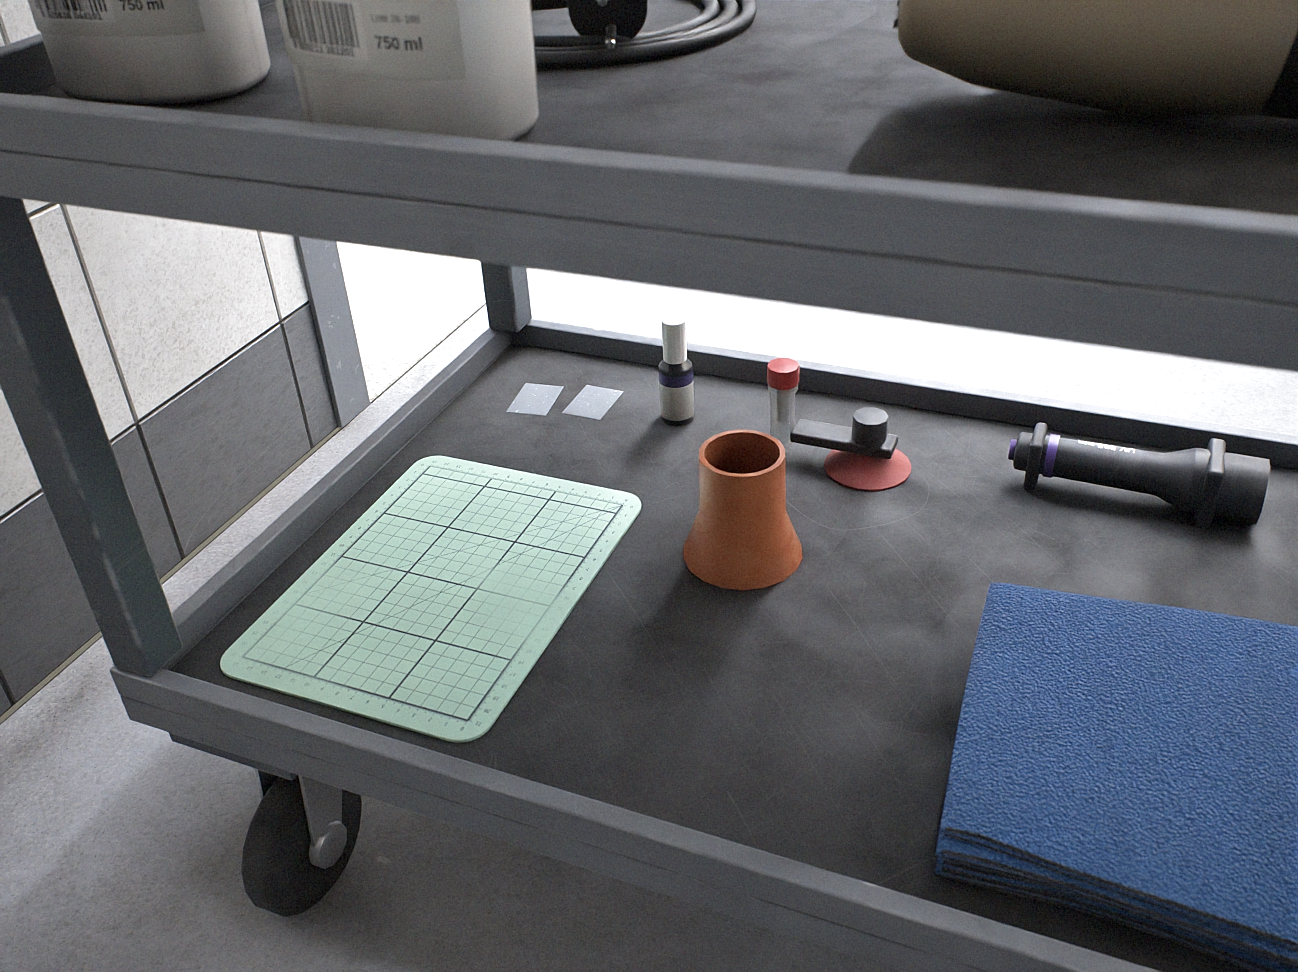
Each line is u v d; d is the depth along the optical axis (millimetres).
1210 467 734
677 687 658
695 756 616
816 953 742
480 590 732
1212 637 624
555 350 992
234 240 1093
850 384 899
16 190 481
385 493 825
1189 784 551
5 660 942
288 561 769
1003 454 832
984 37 417
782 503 719
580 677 668
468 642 693
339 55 427
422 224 410
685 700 649
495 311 972
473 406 922
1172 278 321
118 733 928
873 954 532
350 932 770
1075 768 560
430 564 756
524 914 775
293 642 701
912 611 701
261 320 1147
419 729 638
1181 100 414
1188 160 401
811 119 456
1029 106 456
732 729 630
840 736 622
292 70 549
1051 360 1341
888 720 630
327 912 784
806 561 744
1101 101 426
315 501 793
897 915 511
